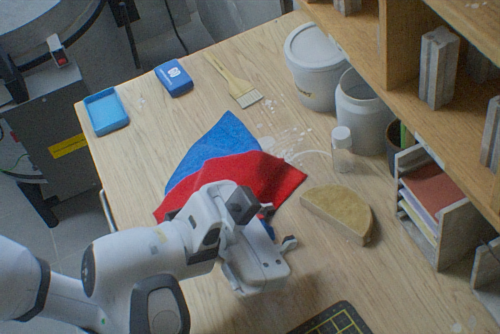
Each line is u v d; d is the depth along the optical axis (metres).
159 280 0.841
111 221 1.276
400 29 0.736
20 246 0.792
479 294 0.936
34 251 2.225
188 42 2.814
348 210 1.043
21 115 1.678
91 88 1.874
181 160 1.198
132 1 1.899
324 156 1.162
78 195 2.231
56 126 1.750
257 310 0.991
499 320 0.906
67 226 2.271
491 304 0.923
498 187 0.636
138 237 0.854
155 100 1.338
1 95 1.692
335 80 1.147
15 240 2.272
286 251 1.049
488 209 0.672
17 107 1.657
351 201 1.055
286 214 1.096
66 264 2.166
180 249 0.868
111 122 1.314
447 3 0.520
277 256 0.928
